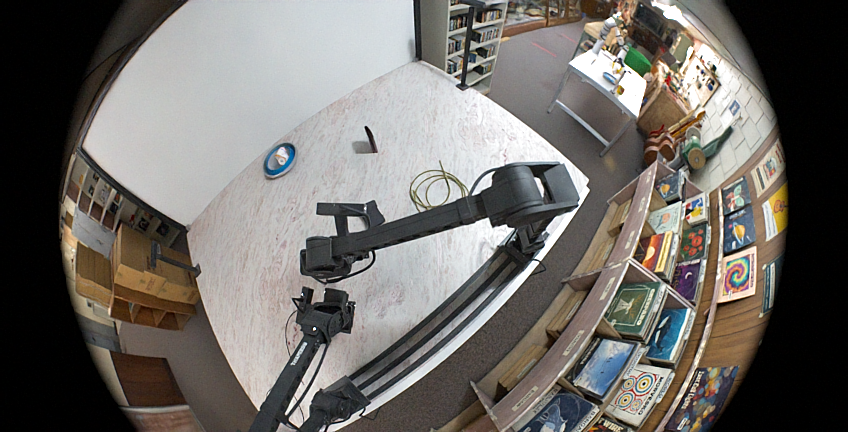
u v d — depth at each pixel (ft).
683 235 2.850
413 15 3.389
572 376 2.458
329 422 1.266
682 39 4.774
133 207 3.446
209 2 0.988
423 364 2.162
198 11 0.956
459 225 1.184
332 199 3.023
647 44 14.824
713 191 2.331
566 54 10.115
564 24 13.052
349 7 2.541
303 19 2.236
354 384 2.041
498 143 3.369
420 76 4.120
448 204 1.156
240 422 3.091
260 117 2.950
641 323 2.019
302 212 2.950
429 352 2.167
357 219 2.896
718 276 1.260
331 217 2.913
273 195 3.078
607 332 2.550
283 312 2.378
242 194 3.108
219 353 4.117
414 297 2.491
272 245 2.750
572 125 7.396
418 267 2.635
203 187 2.775
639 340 1.953
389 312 2.421
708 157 2.826
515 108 7.662
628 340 2.086
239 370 1.941
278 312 2.373
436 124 3.538
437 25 4.400
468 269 2.611
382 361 2.177
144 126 1.232
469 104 3.742
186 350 3.853
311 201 3.018
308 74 3.058
